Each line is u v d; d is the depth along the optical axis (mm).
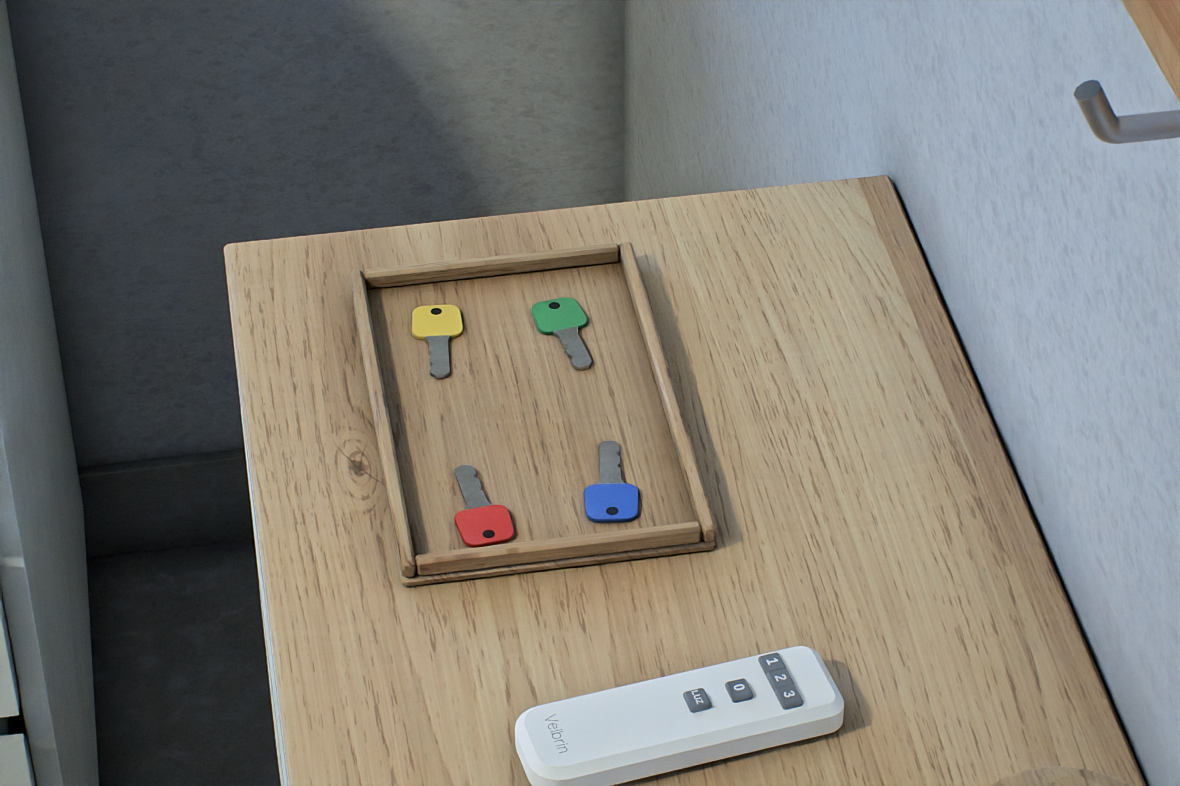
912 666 1190
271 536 1252
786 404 1316
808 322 1360
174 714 2357
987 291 1301
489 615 1214
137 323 2369
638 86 2229
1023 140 1218
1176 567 1082
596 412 1305
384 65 2256
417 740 1161
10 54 2134
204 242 2330
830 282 1383
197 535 2501
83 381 2396
